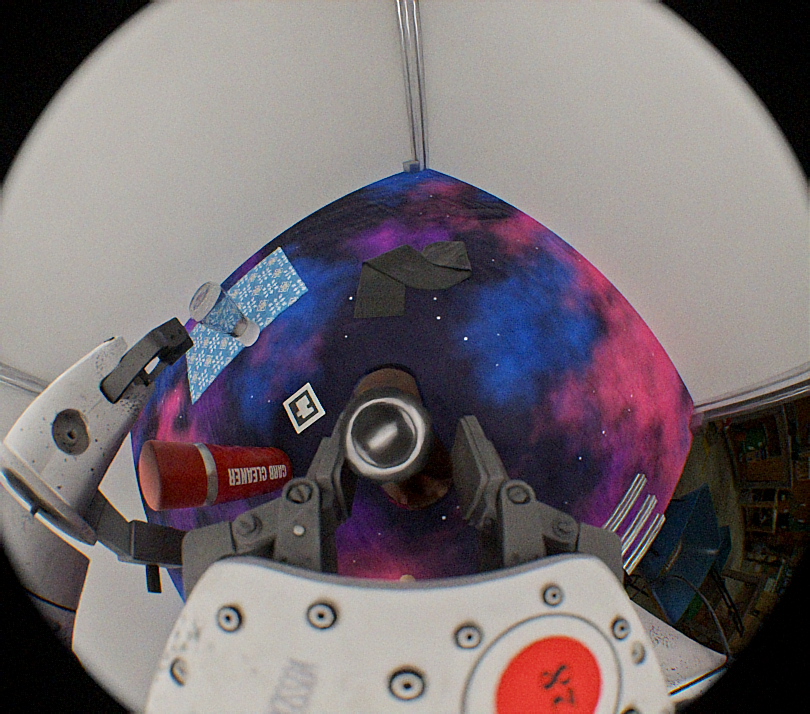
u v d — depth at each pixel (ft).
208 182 0.711
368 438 0.208
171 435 0.962
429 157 1.539
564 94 0.338
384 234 1.292
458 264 1.090
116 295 0.584
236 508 0.787
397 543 0.716
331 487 0.197
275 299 1.189
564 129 0.536
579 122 0.431
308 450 0.883
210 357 1.116
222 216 0.988
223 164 0.690
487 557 0.167
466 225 1.268
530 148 0.820
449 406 0.897
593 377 0.856
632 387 0.798
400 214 1.365
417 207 1.385
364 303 1.098
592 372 0.865
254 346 1.102
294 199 1.314
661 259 0.579
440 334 1.008
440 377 0.942
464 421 0.303
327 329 1.078
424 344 0.999
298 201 1.353
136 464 0.888
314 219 1.484
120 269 0.527
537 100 0.479
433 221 1.304
